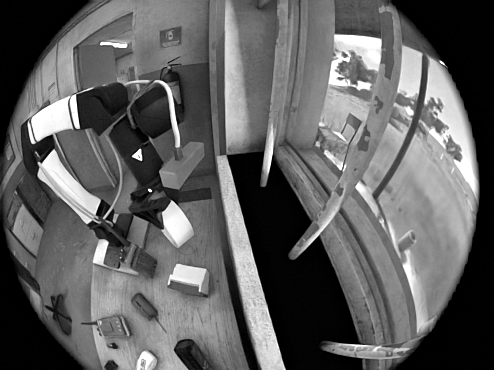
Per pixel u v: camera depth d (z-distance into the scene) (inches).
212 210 18.80
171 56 32.43
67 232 38.23
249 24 5.45
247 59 7.40
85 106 3.83
